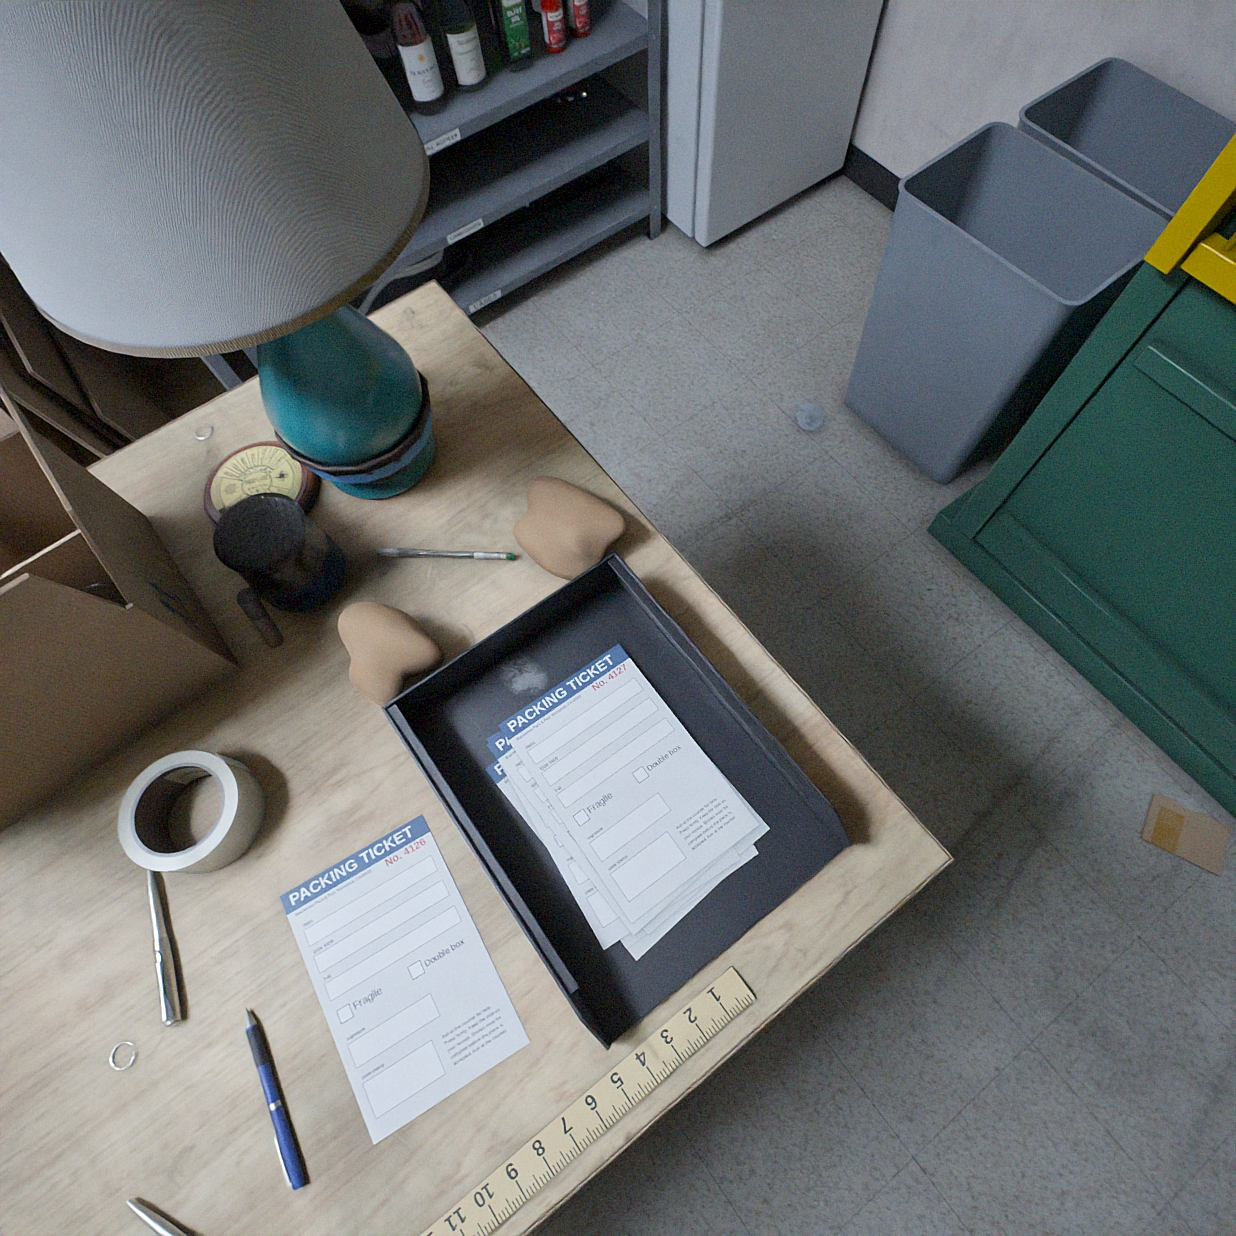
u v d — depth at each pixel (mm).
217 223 420
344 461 715
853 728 1596
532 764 673
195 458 838
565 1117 573
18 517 714
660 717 686
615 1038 591
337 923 638
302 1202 562
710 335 2040
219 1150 577
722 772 671
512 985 615
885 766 1562
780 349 2012
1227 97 1408
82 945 639
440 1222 550
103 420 1395
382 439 707
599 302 2102
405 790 682
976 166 1497
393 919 638
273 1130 581
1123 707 1571
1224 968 1392
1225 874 1456
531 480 810
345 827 671
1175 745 1510
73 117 366
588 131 1881
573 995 571
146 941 639
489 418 845
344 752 698
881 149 2110
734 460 1876
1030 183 1449
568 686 701
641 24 1687
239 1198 565
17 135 372
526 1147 567
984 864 1479
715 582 1744
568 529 727
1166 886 1451
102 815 683
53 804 689
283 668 734
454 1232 548
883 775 1554
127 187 394
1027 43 1637
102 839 674
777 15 1656
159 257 425
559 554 734
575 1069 590
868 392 1814
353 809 677
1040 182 1433
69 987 627
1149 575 1318
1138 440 1180
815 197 2237
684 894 627
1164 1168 1276
